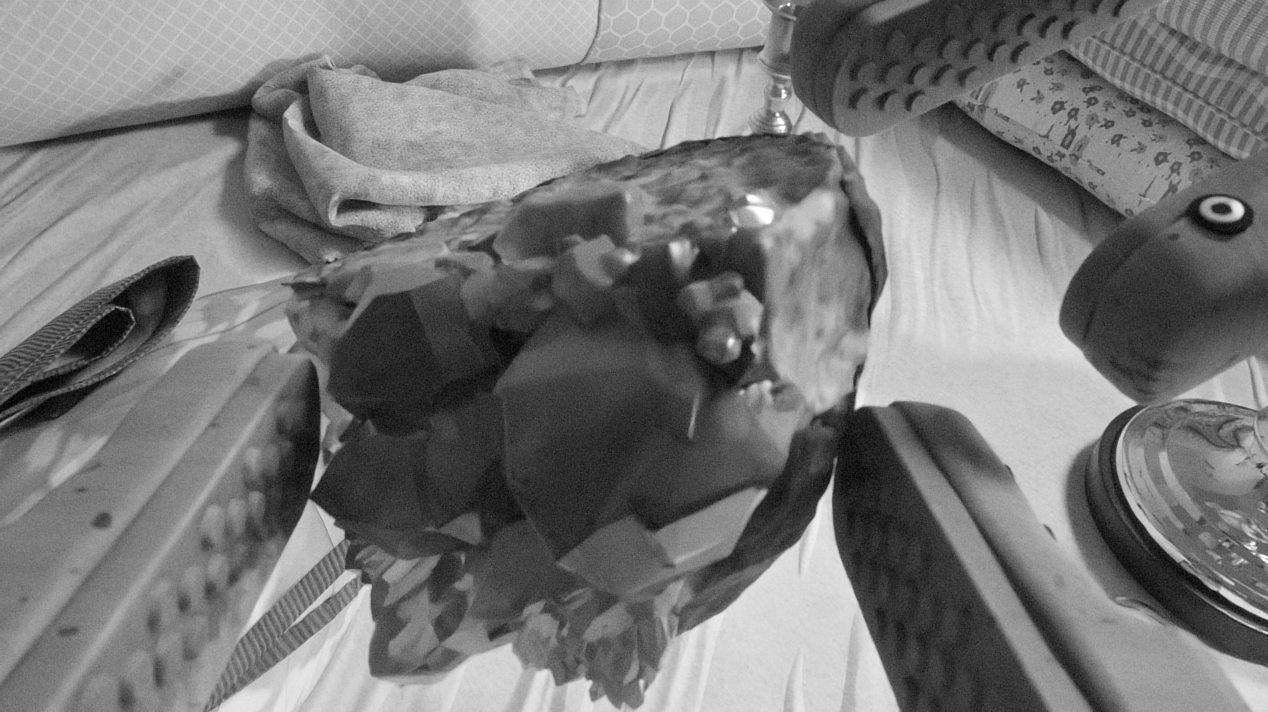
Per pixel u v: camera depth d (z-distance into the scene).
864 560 0.090
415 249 0.097
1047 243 0.769
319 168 0.603
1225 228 0.082
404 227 0.613
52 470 0.419
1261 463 0.503
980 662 0.065
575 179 0.110
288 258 0.624
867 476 0.091
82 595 0.055
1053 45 0.127
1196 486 0.515
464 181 0.612
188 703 0.066
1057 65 0.814
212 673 0.071
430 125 0.668
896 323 0.665
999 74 0.126
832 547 0.511
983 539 0.072
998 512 0.076
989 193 0.817
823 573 0.498
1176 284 0.081
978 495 0.078
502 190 0.627
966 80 0.123
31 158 0.666
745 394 0.070
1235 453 0.519
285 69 0.707
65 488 0.064
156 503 0.064
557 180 0.112
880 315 0.669
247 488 0.075
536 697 0.424
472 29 0.763
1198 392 0.650
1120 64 0.737
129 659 0.055
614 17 0.825
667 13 0.847
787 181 0.078
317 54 0.711
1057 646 0.061
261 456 0.075
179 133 0.714
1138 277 0.083
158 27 0.644
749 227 0.069
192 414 0.074
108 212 0.633
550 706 0.421
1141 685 0.058
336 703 0.409
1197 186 0.087
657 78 0.887
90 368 0.472
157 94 0.671
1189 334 0.082
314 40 0.703
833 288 0.079
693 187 0.086
